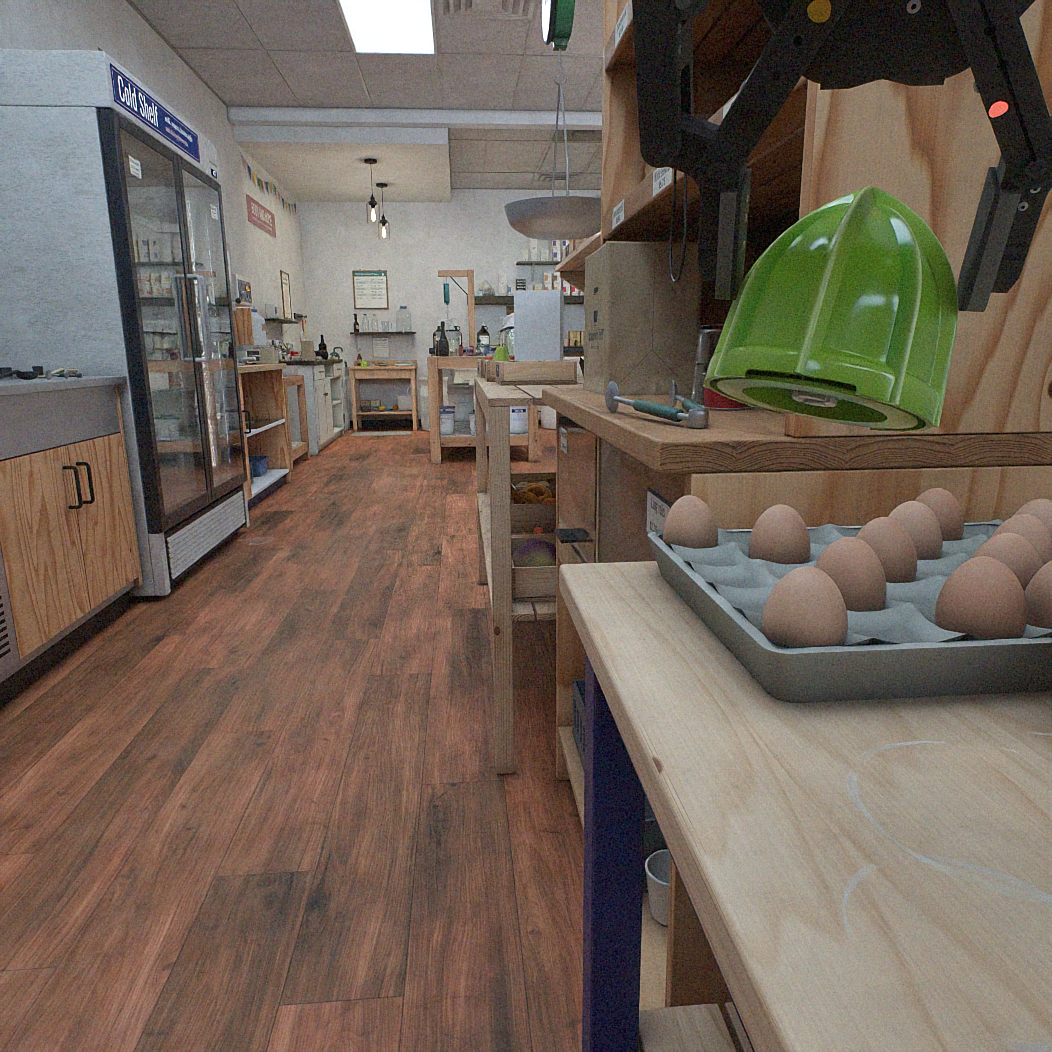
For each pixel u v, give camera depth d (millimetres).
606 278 1264
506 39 5170
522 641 2612
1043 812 294
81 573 2528
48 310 2782
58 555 2388
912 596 477
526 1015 1143
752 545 542
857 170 619
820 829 285
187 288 3345
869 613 428
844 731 358
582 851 1515
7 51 2592
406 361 9490
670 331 1294
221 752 1906
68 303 2783
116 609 2885
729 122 223
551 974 1218
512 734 1769
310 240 9498
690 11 215
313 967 1236
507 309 9861
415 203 9503
